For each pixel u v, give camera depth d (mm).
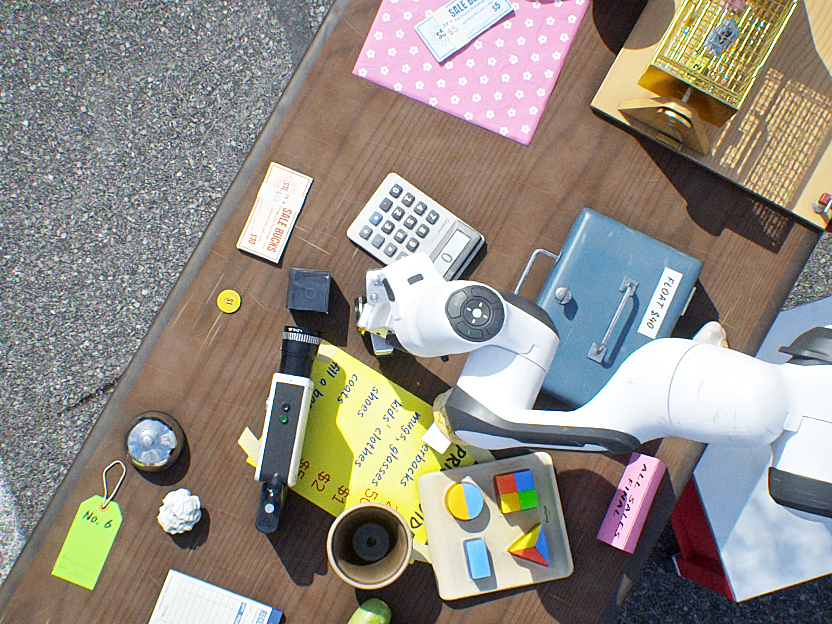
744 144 2431
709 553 2919
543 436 2019
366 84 2451
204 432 2411
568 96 2451
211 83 3199
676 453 2412
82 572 2394
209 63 3202
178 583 2383
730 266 2434
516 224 2437
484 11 2455
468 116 2448
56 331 3161
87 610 2391
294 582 2395
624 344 2334
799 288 3176
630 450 1988
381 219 2423
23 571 2394
